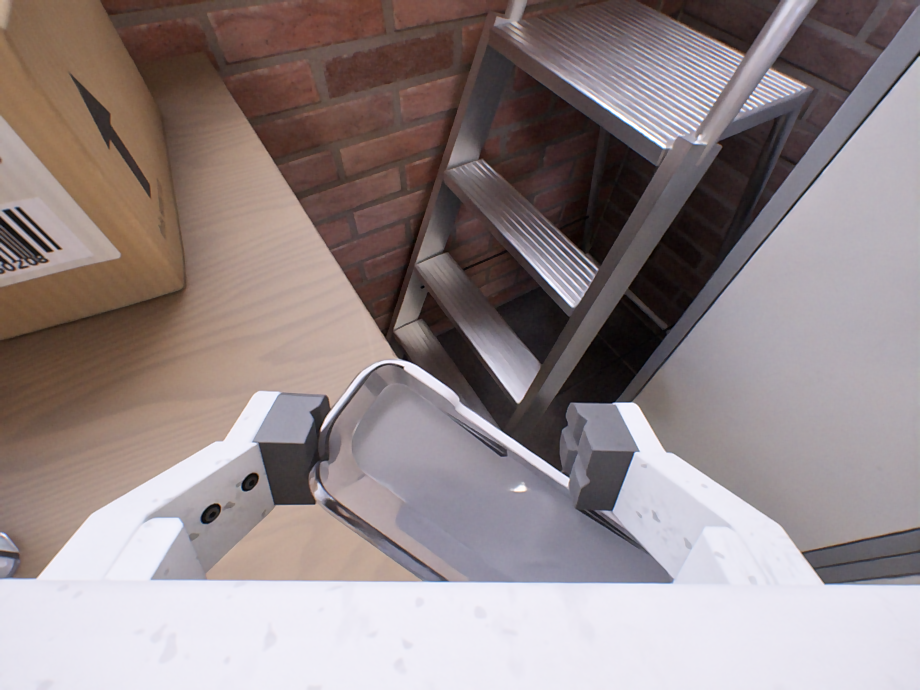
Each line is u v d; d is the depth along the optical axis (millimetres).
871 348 398
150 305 255
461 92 699
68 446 206
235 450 75
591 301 529
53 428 211
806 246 408
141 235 222
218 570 180
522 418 692
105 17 293
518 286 1279
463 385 918
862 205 358
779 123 525
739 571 61
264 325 250
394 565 184
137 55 457
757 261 454
